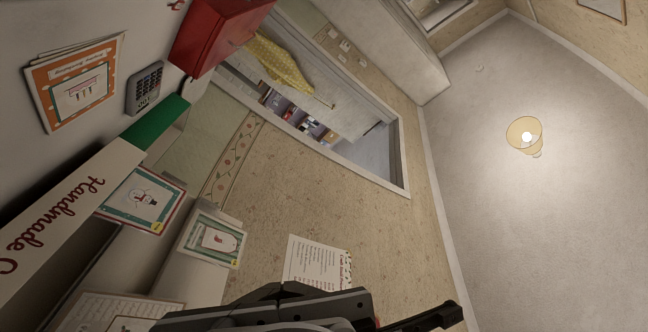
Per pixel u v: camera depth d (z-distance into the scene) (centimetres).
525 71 222.1
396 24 201.0
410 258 112.9
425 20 514.3
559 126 168.1
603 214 118.5
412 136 214.6
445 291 118.1
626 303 84.9
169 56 20.7
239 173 53.5
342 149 348.1
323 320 5.5
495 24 313.5
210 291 24.3
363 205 106.8
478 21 316.8
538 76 209.0
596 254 108.1
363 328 6.8
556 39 224.2
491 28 311.9
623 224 109.2
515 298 115.0
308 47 132.6
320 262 65.8
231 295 32.5
